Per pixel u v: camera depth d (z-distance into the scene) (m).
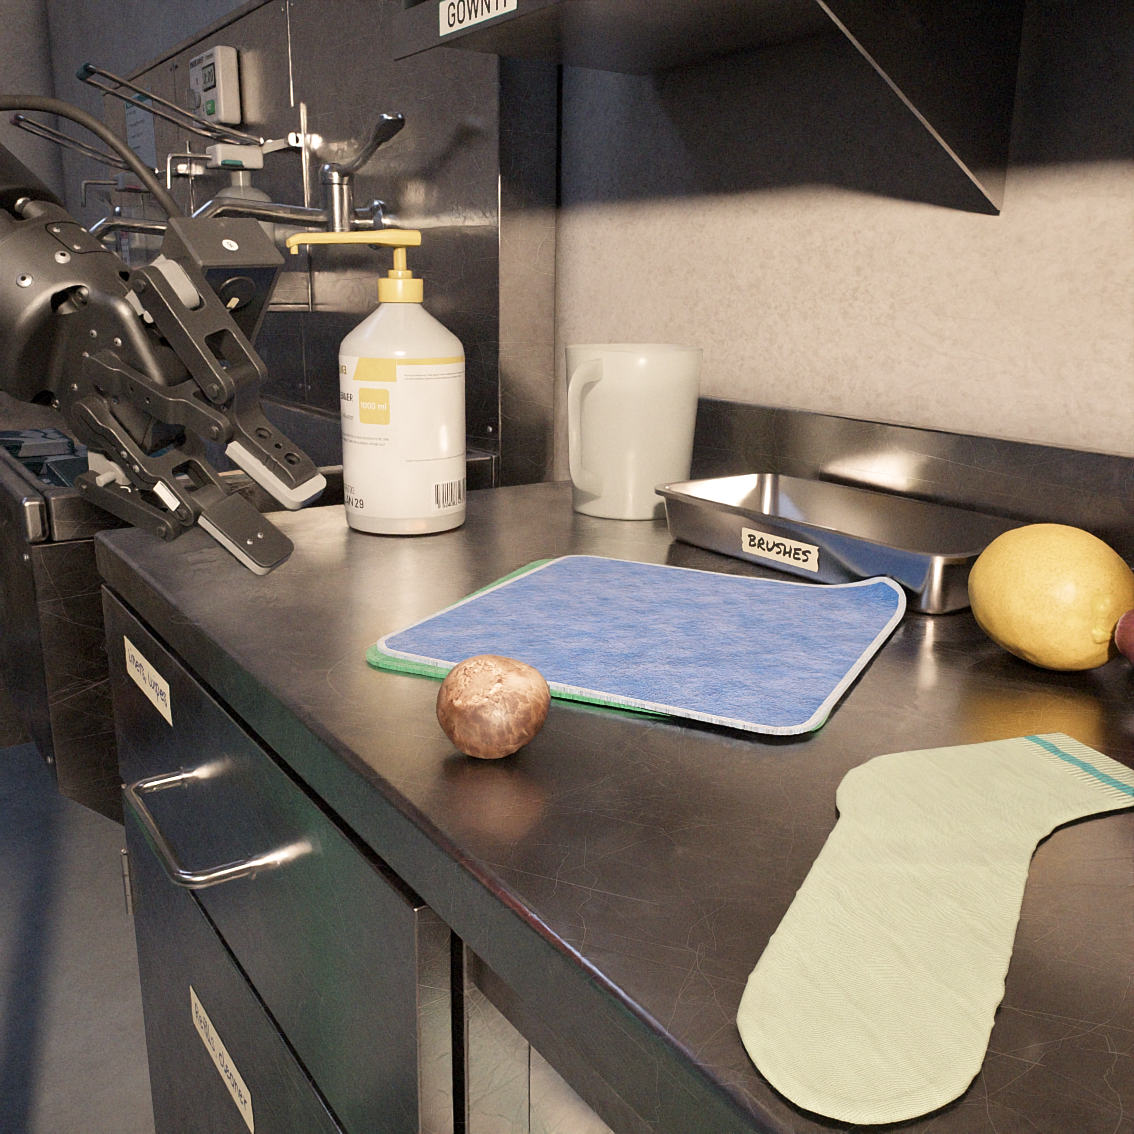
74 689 0.972
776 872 0.358
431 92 1.195
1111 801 0.406
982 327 0.763
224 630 0.594
